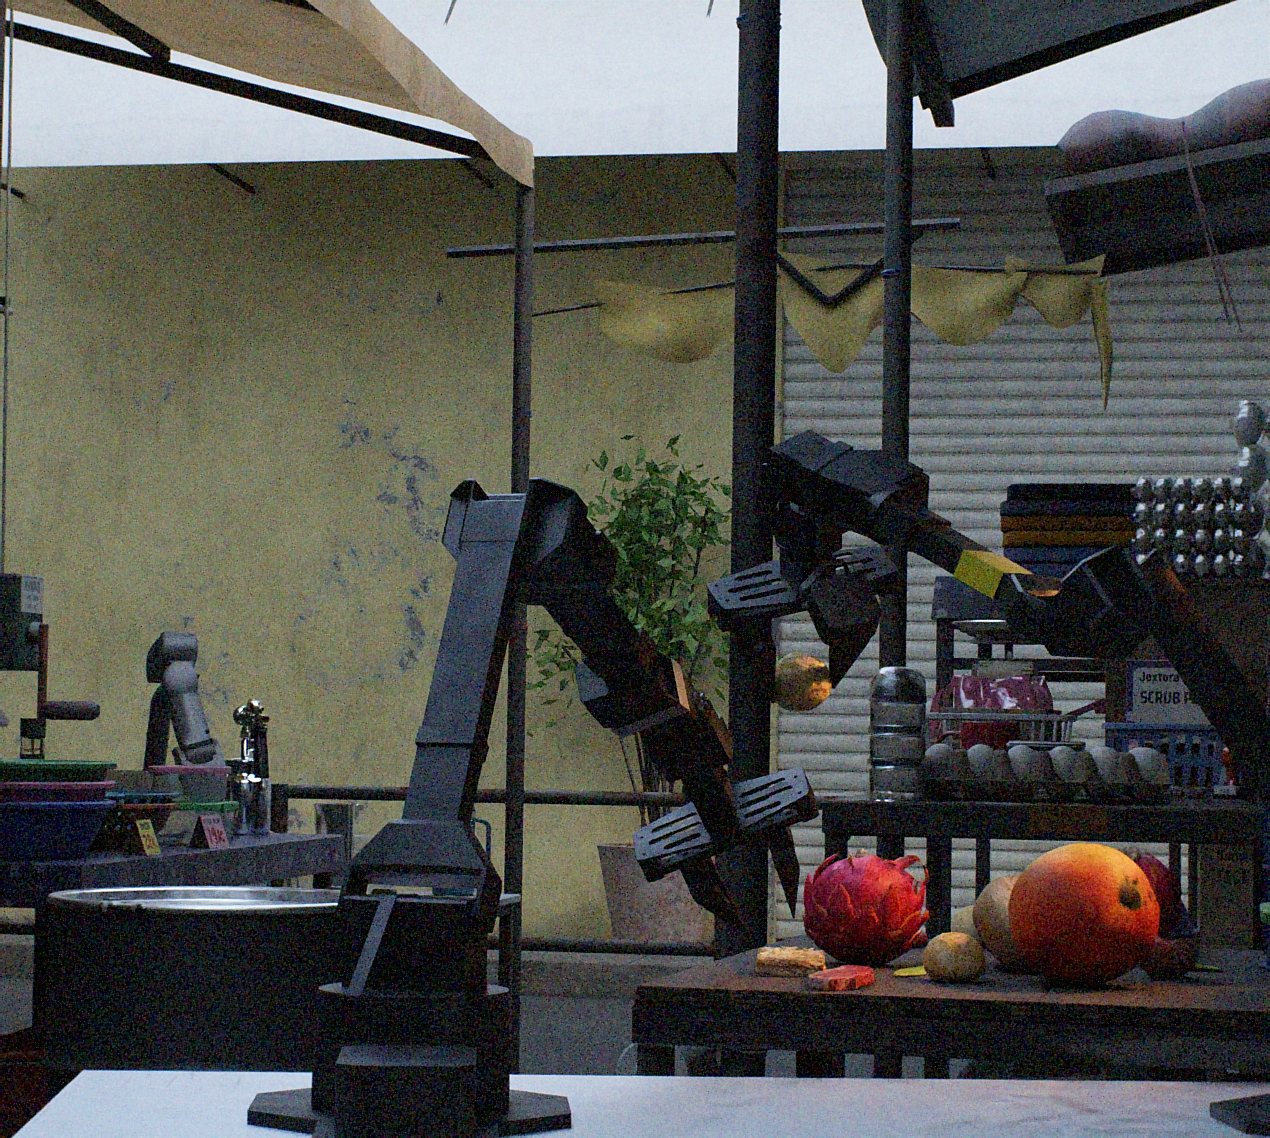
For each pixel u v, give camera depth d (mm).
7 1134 4649
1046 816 3438
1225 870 6945
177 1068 3940
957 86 6207
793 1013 2285
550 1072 8477
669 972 10794
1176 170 7550
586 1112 1945
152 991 3953
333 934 4036
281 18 6540
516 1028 7577
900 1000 2262
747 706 3325
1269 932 2441
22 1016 9819
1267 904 2341
